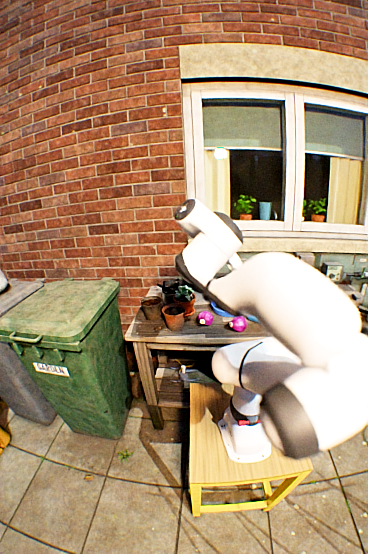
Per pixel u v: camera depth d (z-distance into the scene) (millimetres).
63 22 774
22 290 1102
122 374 1269
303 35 731
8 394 1083
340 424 172
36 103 1003
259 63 842
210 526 690
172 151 1095
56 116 1038
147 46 851
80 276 1457
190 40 822
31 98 991
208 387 845
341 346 191
